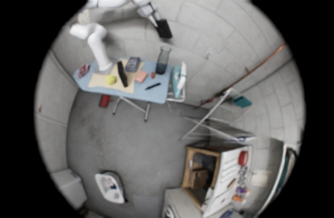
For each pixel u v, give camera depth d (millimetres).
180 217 298
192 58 602
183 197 710
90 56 454
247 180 378
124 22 253
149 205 743
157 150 1176
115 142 1028
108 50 476
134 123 1206
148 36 419
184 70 442
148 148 1150
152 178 998
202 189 882
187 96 1286
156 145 1197
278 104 256
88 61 509
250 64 410
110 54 532
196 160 1004
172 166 1147
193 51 528
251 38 178
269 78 347
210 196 397
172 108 1454
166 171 1096
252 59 346
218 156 578
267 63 247
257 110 577
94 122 990
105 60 363
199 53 534
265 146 359
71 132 711
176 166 1162
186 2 131
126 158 1002
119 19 211
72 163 485
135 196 770
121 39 403
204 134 1473
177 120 1412
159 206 780
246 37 203
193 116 1521
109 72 425
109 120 1095
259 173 273
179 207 485
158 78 524
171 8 190
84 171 587
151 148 1162
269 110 392
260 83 510
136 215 521
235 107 972
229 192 366
